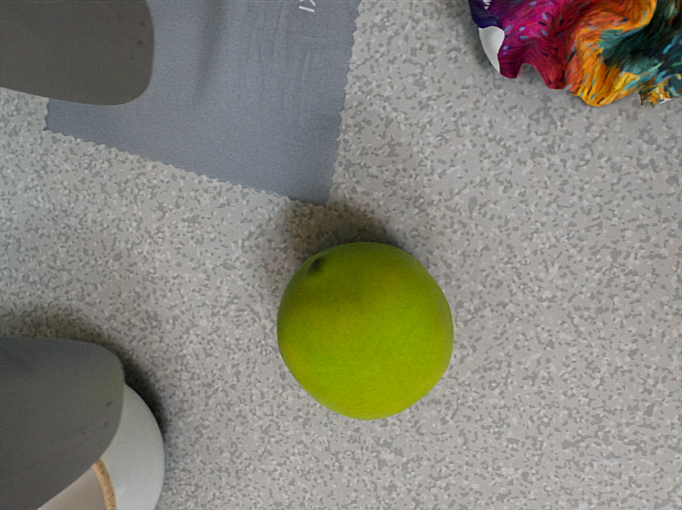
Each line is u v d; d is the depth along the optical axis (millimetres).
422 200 206
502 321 208
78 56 58
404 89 201
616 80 180
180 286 228
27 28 51
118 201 227
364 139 206
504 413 213
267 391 229
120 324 236
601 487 211
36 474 56
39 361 59
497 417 214
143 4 69
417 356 154
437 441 220
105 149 225
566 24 186
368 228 211
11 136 231
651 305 198
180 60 213
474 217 204
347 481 229
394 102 202
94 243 232
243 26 200
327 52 203
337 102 204
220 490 240
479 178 201
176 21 211
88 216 230
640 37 181
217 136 214
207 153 217
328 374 154
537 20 186
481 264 206
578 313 203
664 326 198
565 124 194
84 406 63
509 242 203
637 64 173
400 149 204
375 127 205
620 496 210
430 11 195
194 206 222
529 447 214
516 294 205
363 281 155
